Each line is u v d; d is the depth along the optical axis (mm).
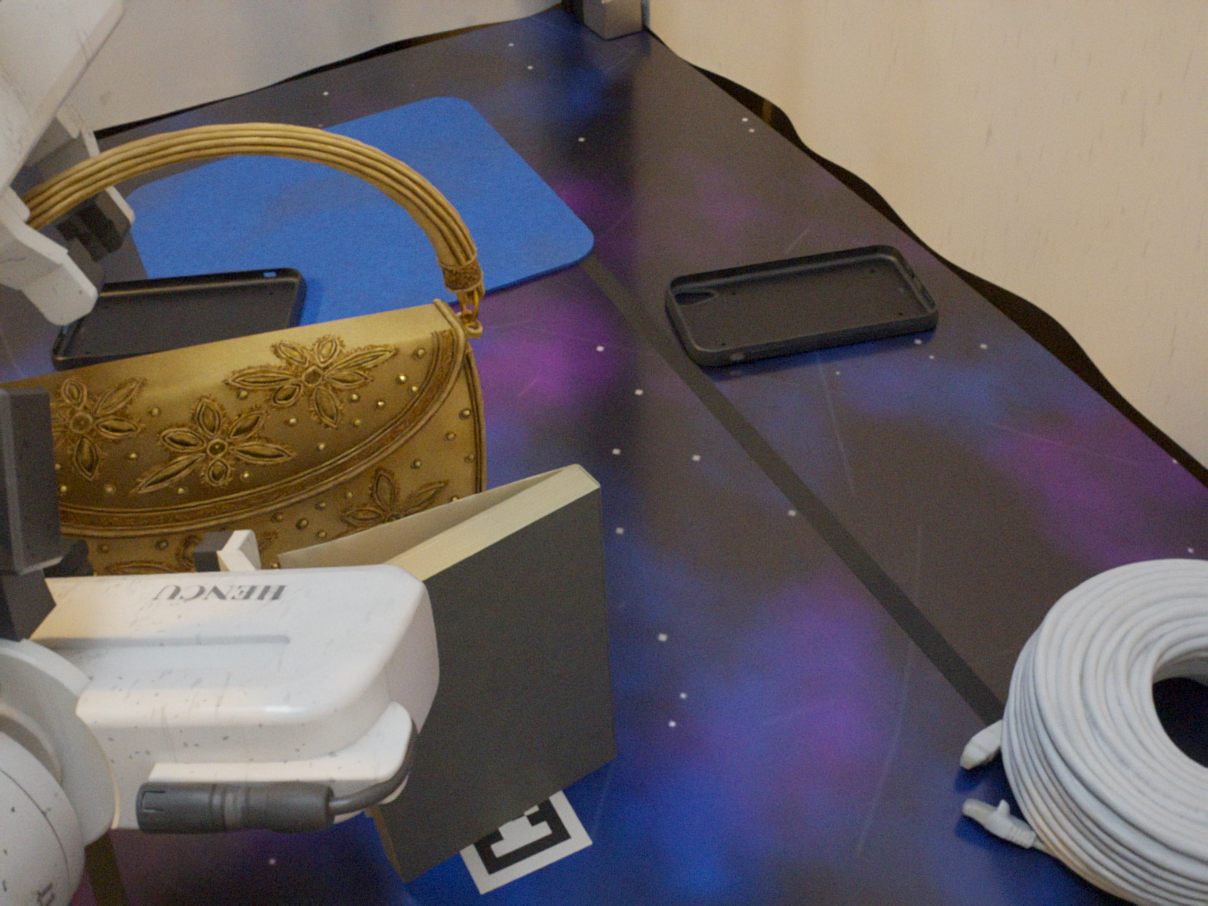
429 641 337
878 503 660
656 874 515
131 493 446
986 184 757
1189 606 530
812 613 610
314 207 877
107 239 394
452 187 887
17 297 825
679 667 590
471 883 515
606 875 515
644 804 539
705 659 593
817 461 684
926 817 528
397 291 802
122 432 429
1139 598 533
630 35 1058
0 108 339
